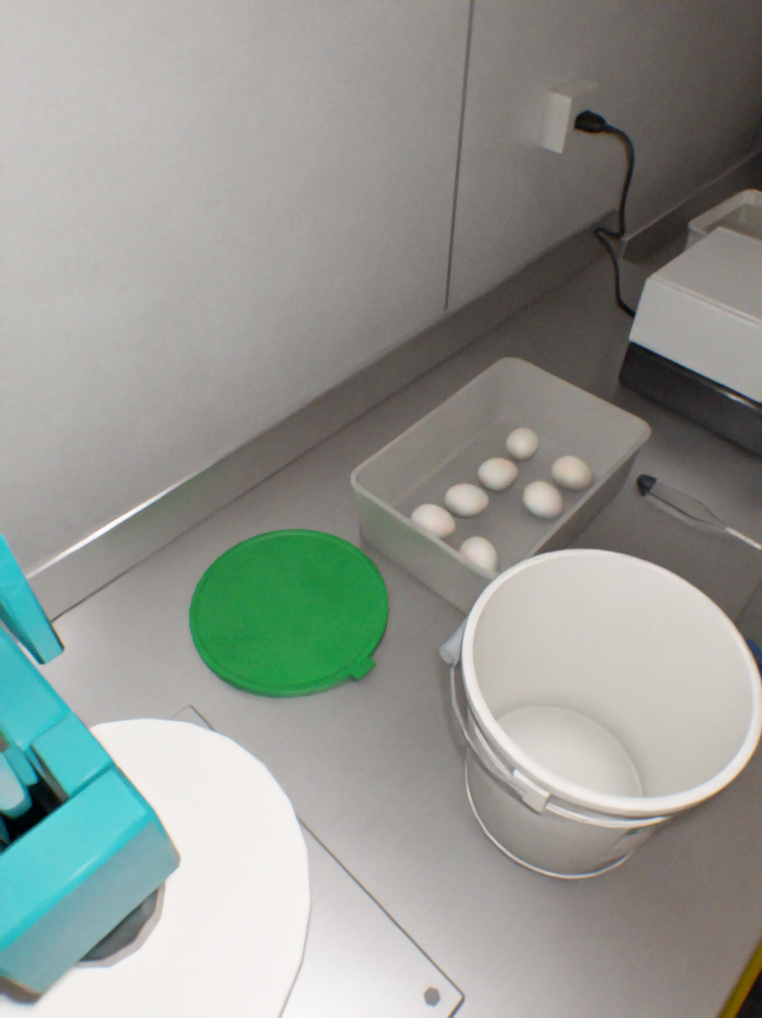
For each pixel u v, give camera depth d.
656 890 0.663
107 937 0.373
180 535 0.925
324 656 0.803
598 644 0.692
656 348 1.043
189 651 0.817
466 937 0.637
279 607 0.844
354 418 1.064
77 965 0.372
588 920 0.646
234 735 0.753
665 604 0.622
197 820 0.426
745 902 0.657
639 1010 0.604
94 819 0.285
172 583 0.876
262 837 0.421
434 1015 0.587
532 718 0.764
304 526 0.936
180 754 0.452
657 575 0.612
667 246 1.554
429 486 0.984
